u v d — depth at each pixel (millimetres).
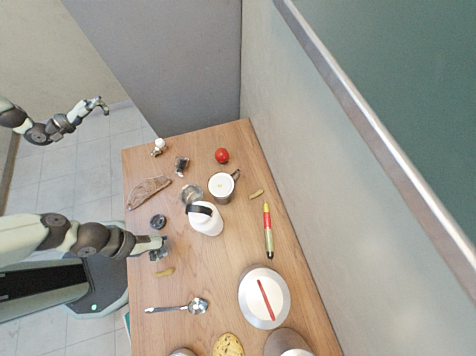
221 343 487
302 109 364
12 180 1536
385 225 242
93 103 570
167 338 504
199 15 521
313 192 410
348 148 271
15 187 1510
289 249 581
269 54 441
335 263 398
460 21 121
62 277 876
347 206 308
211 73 699
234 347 483
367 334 350
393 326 277
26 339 1118
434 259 193
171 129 920
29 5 1024
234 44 623
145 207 648
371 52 184
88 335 1116
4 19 1045
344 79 220
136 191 655
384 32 168
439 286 195
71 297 884
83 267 1020
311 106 332
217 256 580
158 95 721
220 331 506
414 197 173
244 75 692
